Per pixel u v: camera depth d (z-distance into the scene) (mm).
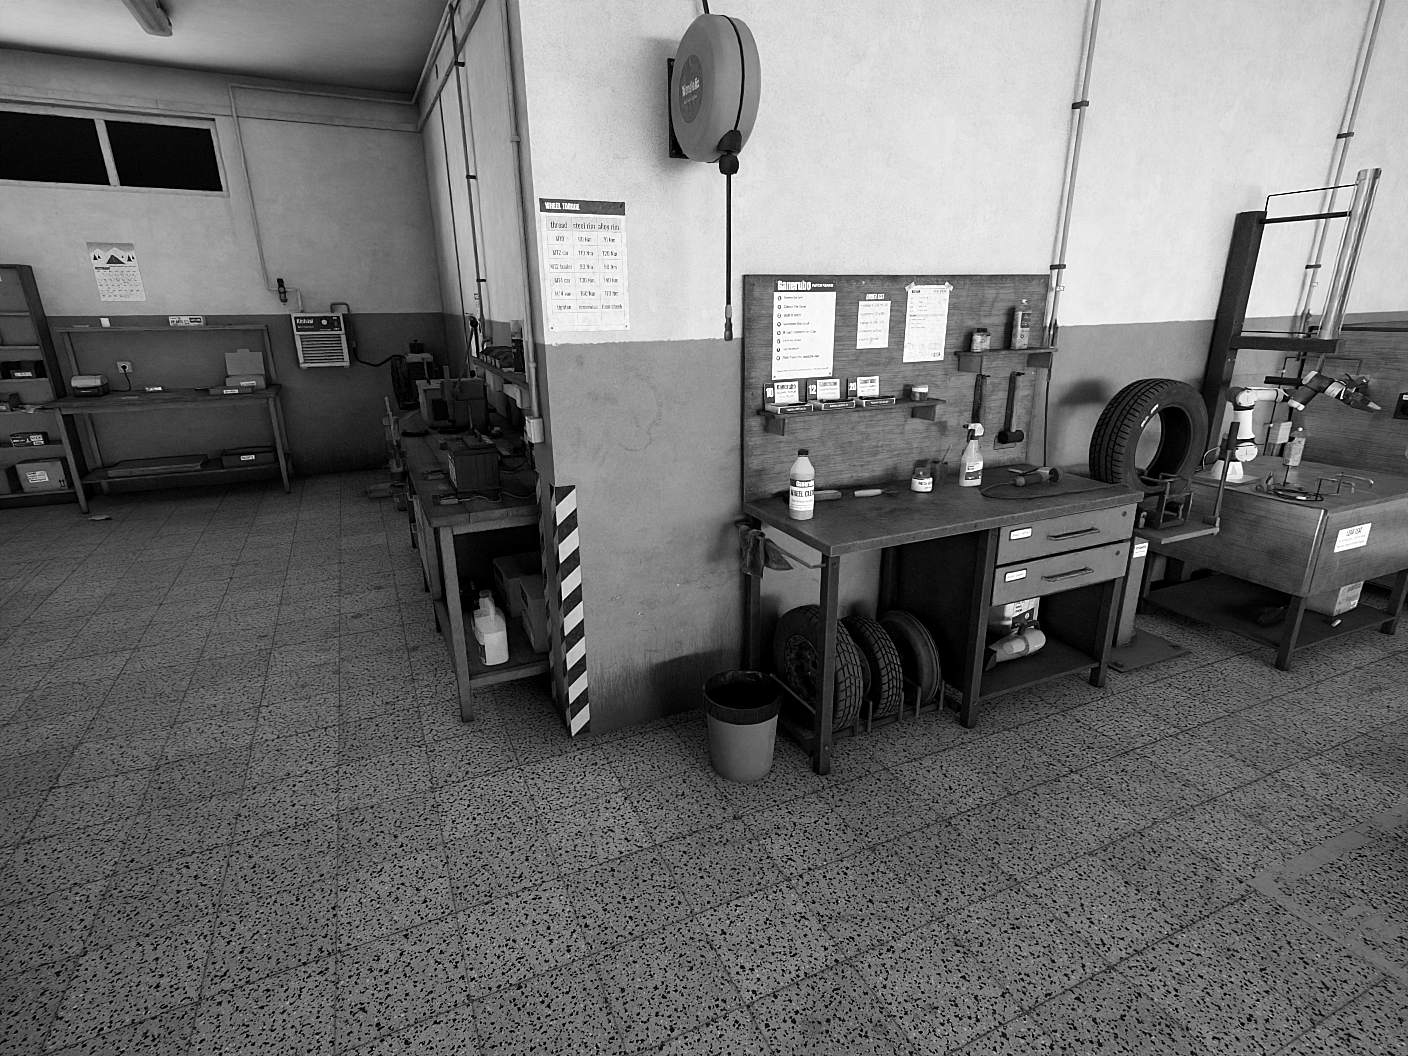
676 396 2669
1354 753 2777
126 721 3047
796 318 2757
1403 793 2561
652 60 2331
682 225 2511
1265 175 3684
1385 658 3481
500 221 4225
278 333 6773
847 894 2132
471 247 5232
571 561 2664
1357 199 3251
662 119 2391
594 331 2480
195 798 2575
